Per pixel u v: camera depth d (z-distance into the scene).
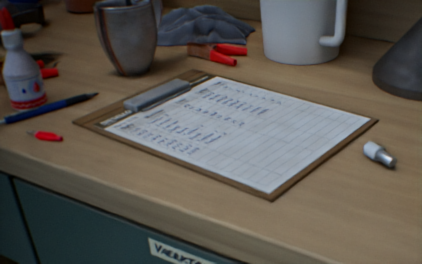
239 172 0.589
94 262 0.686
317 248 0.489
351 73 0.836
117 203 0.592
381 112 0.721
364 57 0.895
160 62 0.886
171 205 0.549
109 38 0.785
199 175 0.594
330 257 0.479
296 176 0.582
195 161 0.609
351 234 0.506
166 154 0.625
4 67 0.710
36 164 0.635
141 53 0.807
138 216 0.584
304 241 0.498
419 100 0.749
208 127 0.678
